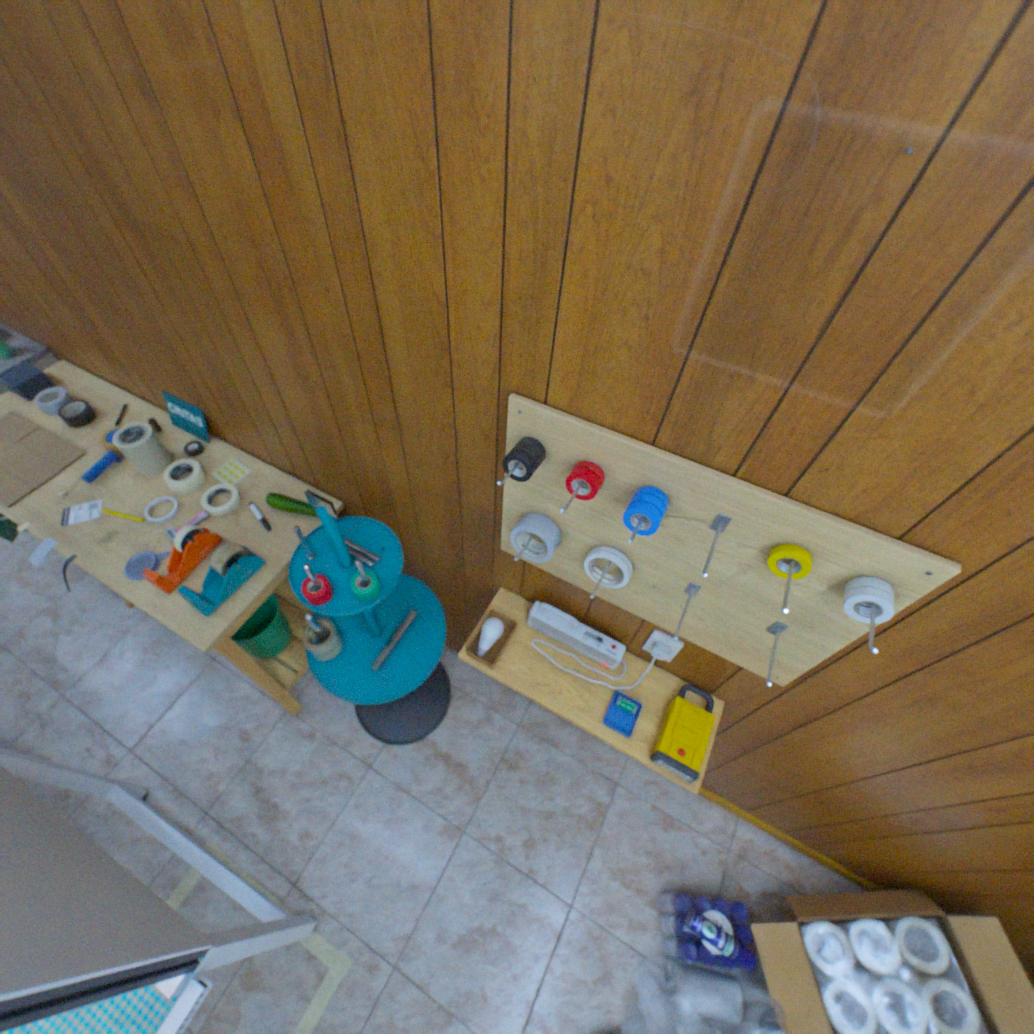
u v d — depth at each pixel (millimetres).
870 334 574
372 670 1547
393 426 1212
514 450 931
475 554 1476
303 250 941
